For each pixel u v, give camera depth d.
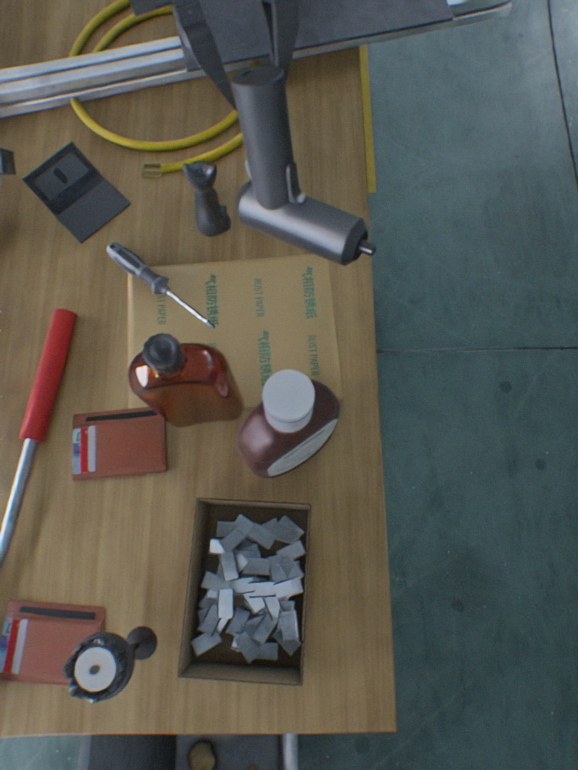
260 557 0.590
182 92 0.792
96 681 0.457
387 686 0.575
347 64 0.801
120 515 0.628
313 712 0.570
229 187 0.746
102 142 0.770
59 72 0.764
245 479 0.637
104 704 0.574
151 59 0.759
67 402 0.666
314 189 0.743
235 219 0.733
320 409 0.499
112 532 0.623
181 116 0.780
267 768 1.193
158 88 0.795
